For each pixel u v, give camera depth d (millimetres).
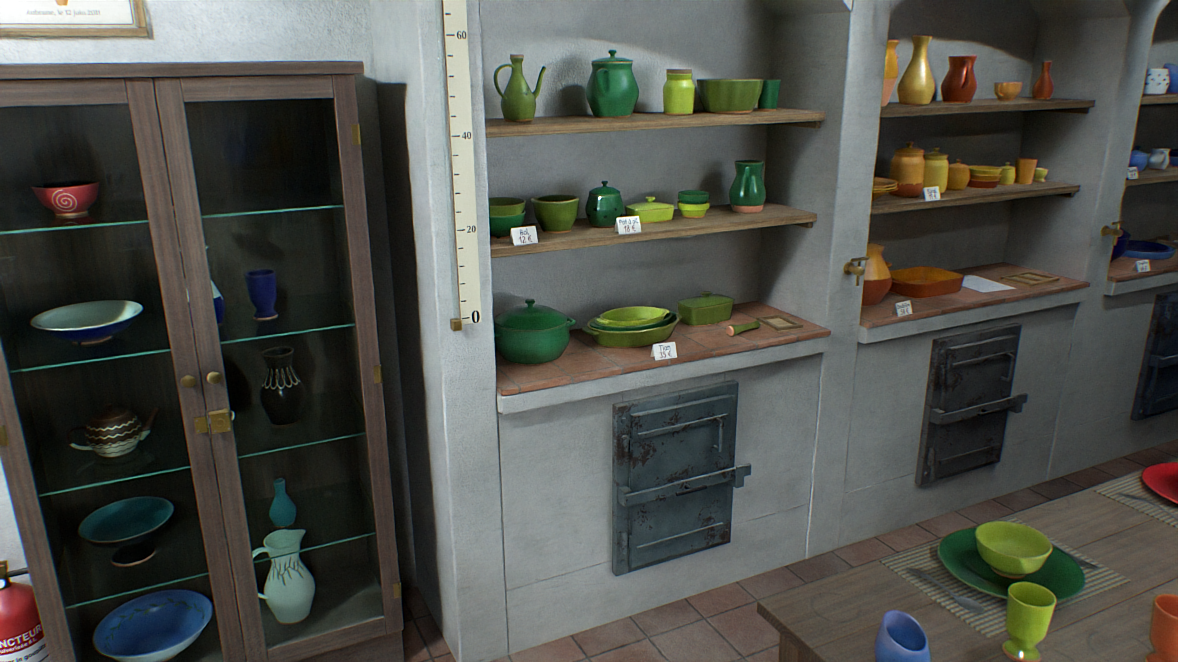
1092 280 3512
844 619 1683
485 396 2409
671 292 3055
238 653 2396
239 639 2385
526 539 2615
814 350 2884
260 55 2362
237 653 2394
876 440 3202
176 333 2088
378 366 2341
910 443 3294
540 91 2626
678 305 2954
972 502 3579
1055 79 3465
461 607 2573
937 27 3260
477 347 2355
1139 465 3919
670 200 2945
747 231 3129
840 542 3274
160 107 1938
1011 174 3406
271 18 2349
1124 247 3675
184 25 2262
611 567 2798
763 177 3093
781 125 2968
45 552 2095
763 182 3099
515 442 2500
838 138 2729
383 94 2450
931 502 3456
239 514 2285
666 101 2648
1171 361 3807
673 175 2922
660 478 2717
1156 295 3750
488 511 2520
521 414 2482
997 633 1633
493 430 2451
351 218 2198
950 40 3307
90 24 2167
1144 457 3996
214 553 2284
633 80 2529
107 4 2171
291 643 2462
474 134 2183
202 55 2300
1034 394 3561
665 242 2984
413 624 2859
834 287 2885
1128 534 1971
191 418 2160
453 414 2380
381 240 2657
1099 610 1706
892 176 3179
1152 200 4173
